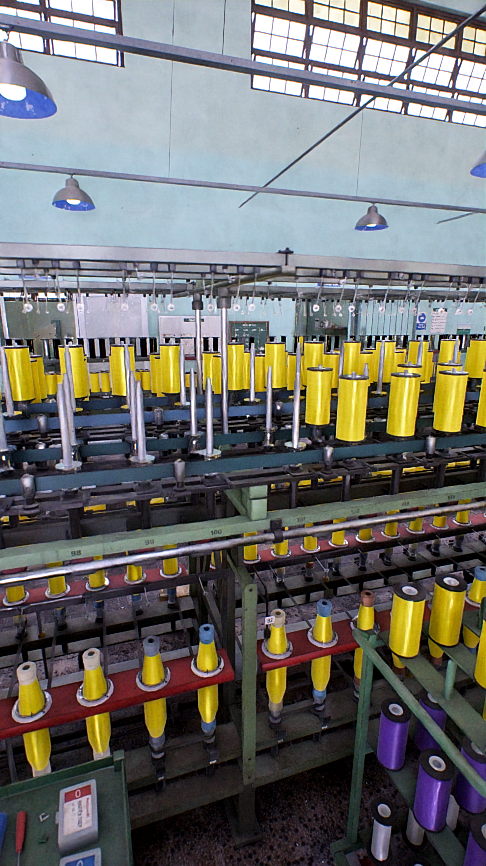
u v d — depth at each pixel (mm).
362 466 1256
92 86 5256
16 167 4342
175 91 5535
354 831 1421
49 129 5230
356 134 6373
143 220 5787
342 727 2014
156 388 1953
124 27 5210
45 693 1279
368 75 6254
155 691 1304
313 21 5903
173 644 2519
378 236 6874
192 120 5674
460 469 2426
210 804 1694
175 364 1590
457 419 1314
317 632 1501
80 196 4446
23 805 971
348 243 6750
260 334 6663
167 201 5820
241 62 2566
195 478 1175
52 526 1288
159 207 5808
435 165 6875
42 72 5076
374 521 1265
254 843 1570
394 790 1747
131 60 5312
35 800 982
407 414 1254
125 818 920
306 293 2066
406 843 1426
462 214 7239
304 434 1458
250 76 5761
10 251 737
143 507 1105
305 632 1550
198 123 5704
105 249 780
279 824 1629
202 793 1466
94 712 1256
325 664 1521
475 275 1037
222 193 6007
